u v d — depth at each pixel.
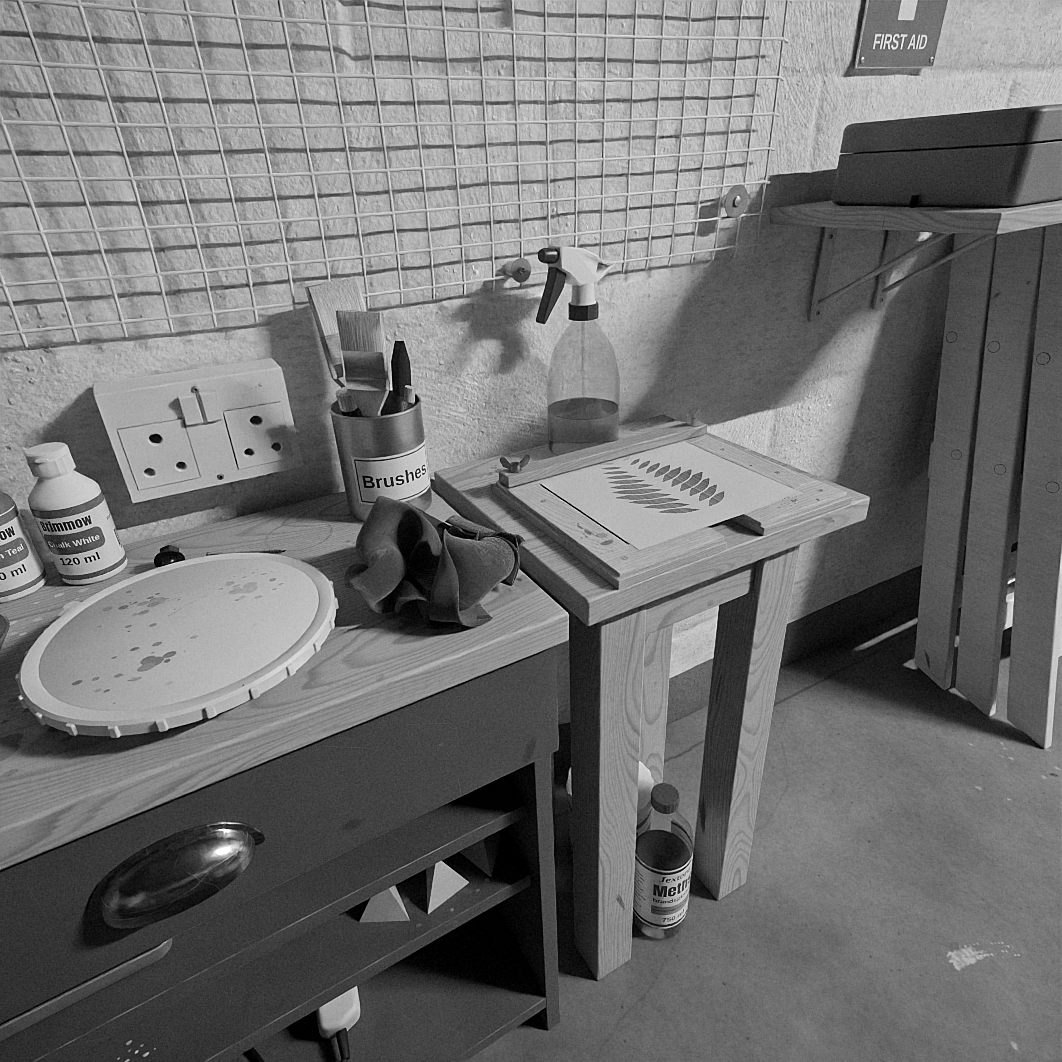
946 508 1.226
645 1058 0.816
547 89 0.684
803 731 1.249
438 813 0.678
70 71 0.529
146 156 0.570
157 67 0.552
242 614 0.500
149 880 0.434
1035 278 1.022
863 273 1.049
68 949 0.444
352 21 0.606
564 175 0.752
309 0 0.581
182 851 0.445
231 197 0.588
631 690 0.686
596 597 0.551
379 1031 0.789
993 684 1.246
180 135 0.575
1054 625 1.128
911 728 1.248
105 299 0.592
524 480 0.712
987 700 1.259
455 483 0.759
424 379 0.762
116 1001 0.543
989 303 1.081
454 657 0.493
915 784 1.141
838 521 0.678
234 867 0.457
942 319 1.192
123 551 0.619
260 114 0.595
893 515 1.375
